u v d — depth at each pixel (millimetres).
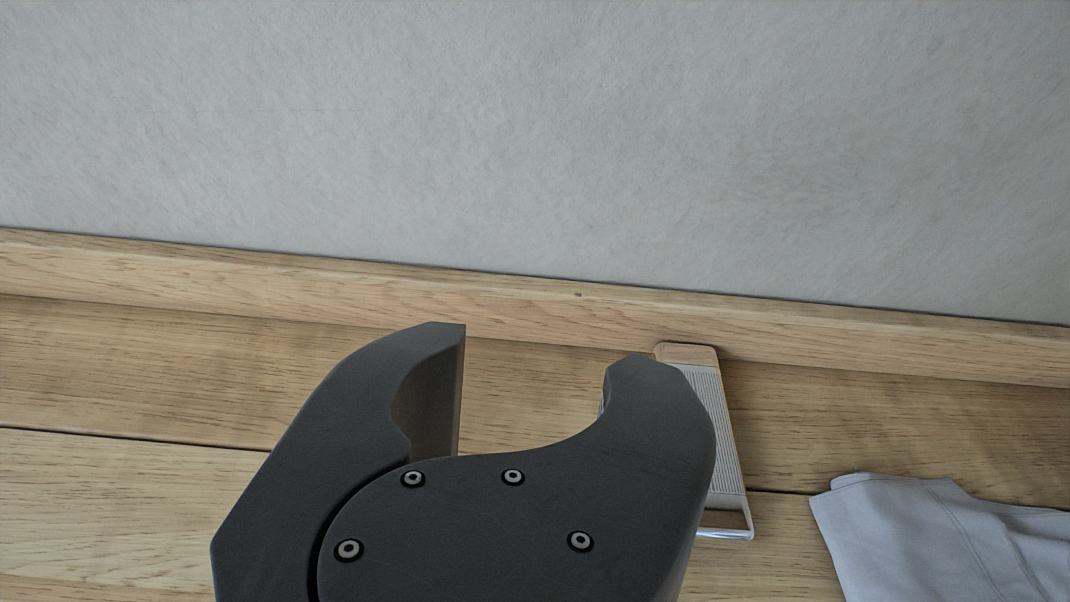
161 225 426
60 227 432
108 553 344
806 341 463
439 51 316
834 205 384
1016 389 495
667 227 406
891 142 346
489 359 466
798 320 443
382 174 382
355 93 337
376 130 356
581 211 398
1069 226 388
